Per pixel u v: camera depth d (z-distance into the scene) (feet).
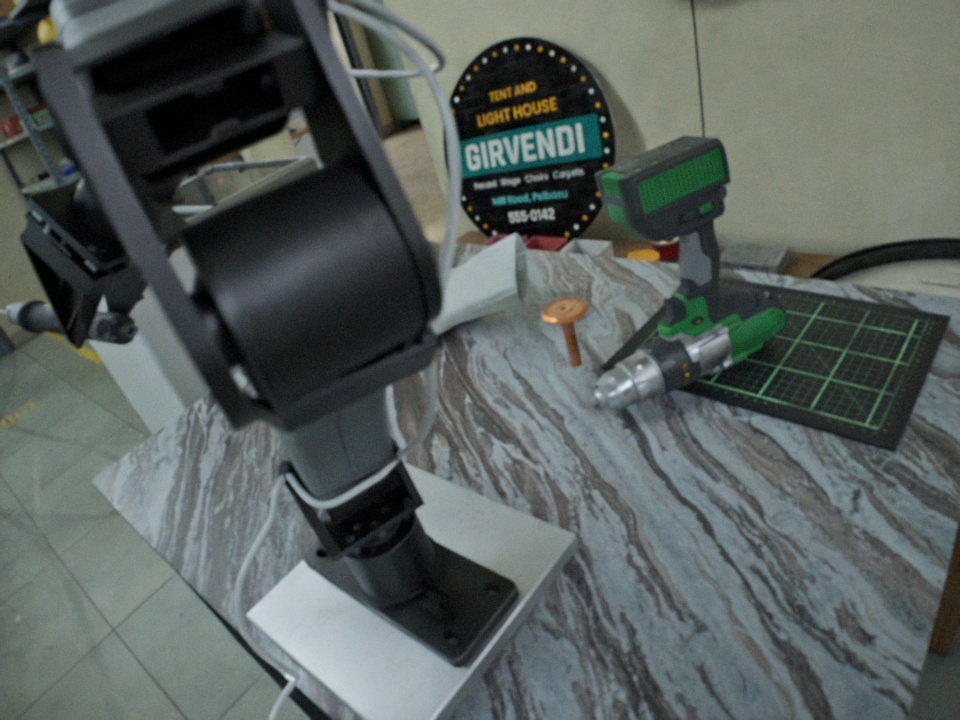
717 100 4.583
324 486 1.206
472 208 6.270
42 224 1.293
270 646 1.609
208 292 0.605
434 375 0.813
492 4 5.212
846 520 1.473
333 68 0.565
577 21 4.862
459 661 1.357
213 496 2.216
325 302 0.581
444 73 5.974
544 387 2.247
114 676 5.073
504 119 5.651
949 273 3.845
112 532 6.795
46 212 1.255
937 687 3.405
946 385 1.731
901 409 1.697
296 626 1.574
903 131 3.908
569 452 1.940
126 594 5.902
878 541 1.400
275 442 2.399
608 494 1.758
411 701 1.328
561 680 1.343
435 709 1.299
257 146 8.930
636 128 5.135
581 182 5.381
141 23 0.509
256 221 0.575
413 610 1.492
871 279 4.022
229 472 2.313
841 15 3.726
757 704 1.184
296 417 0.690
